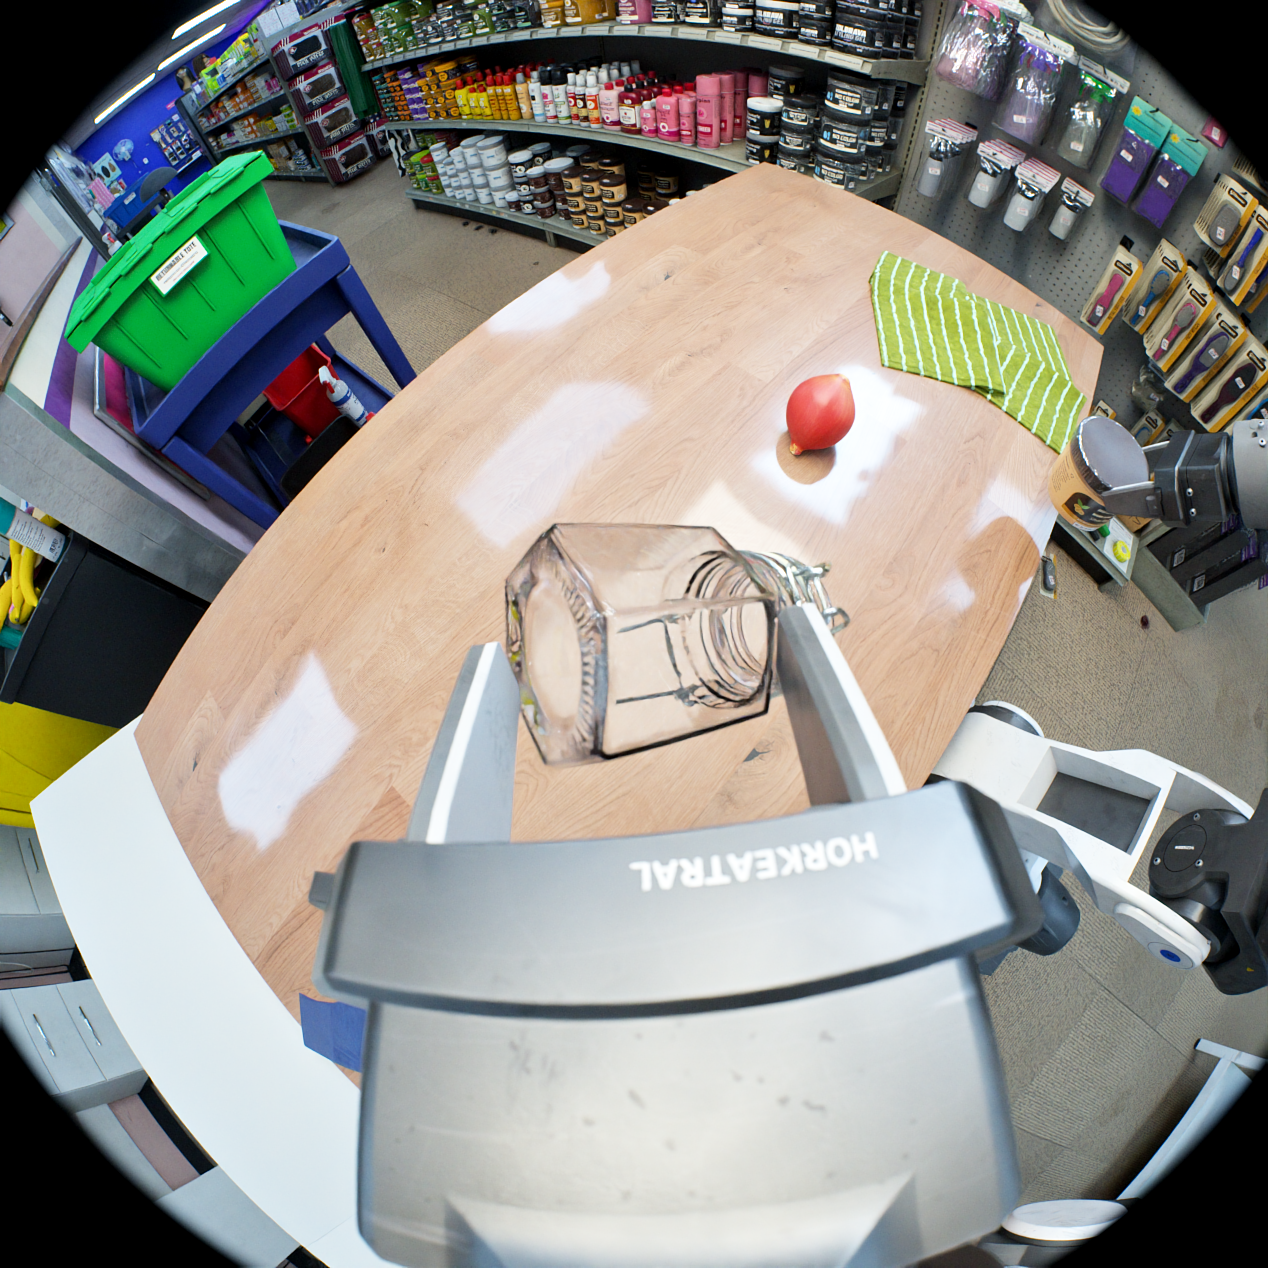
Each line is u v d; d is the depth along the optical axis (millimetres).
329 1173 262
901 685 421
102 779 445
